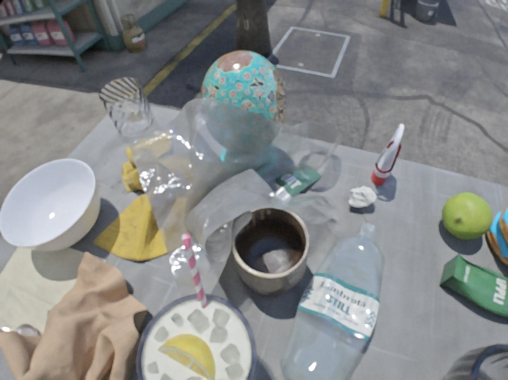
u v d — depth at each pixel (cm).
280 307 33.9
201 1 328.4
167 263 37.7
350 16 287.6
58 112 204.8
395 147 36.8
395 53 238.7
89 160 49.9
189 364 20.5
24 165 172.2
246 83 32.9
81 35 245.4
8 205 36.3
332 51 240.1
